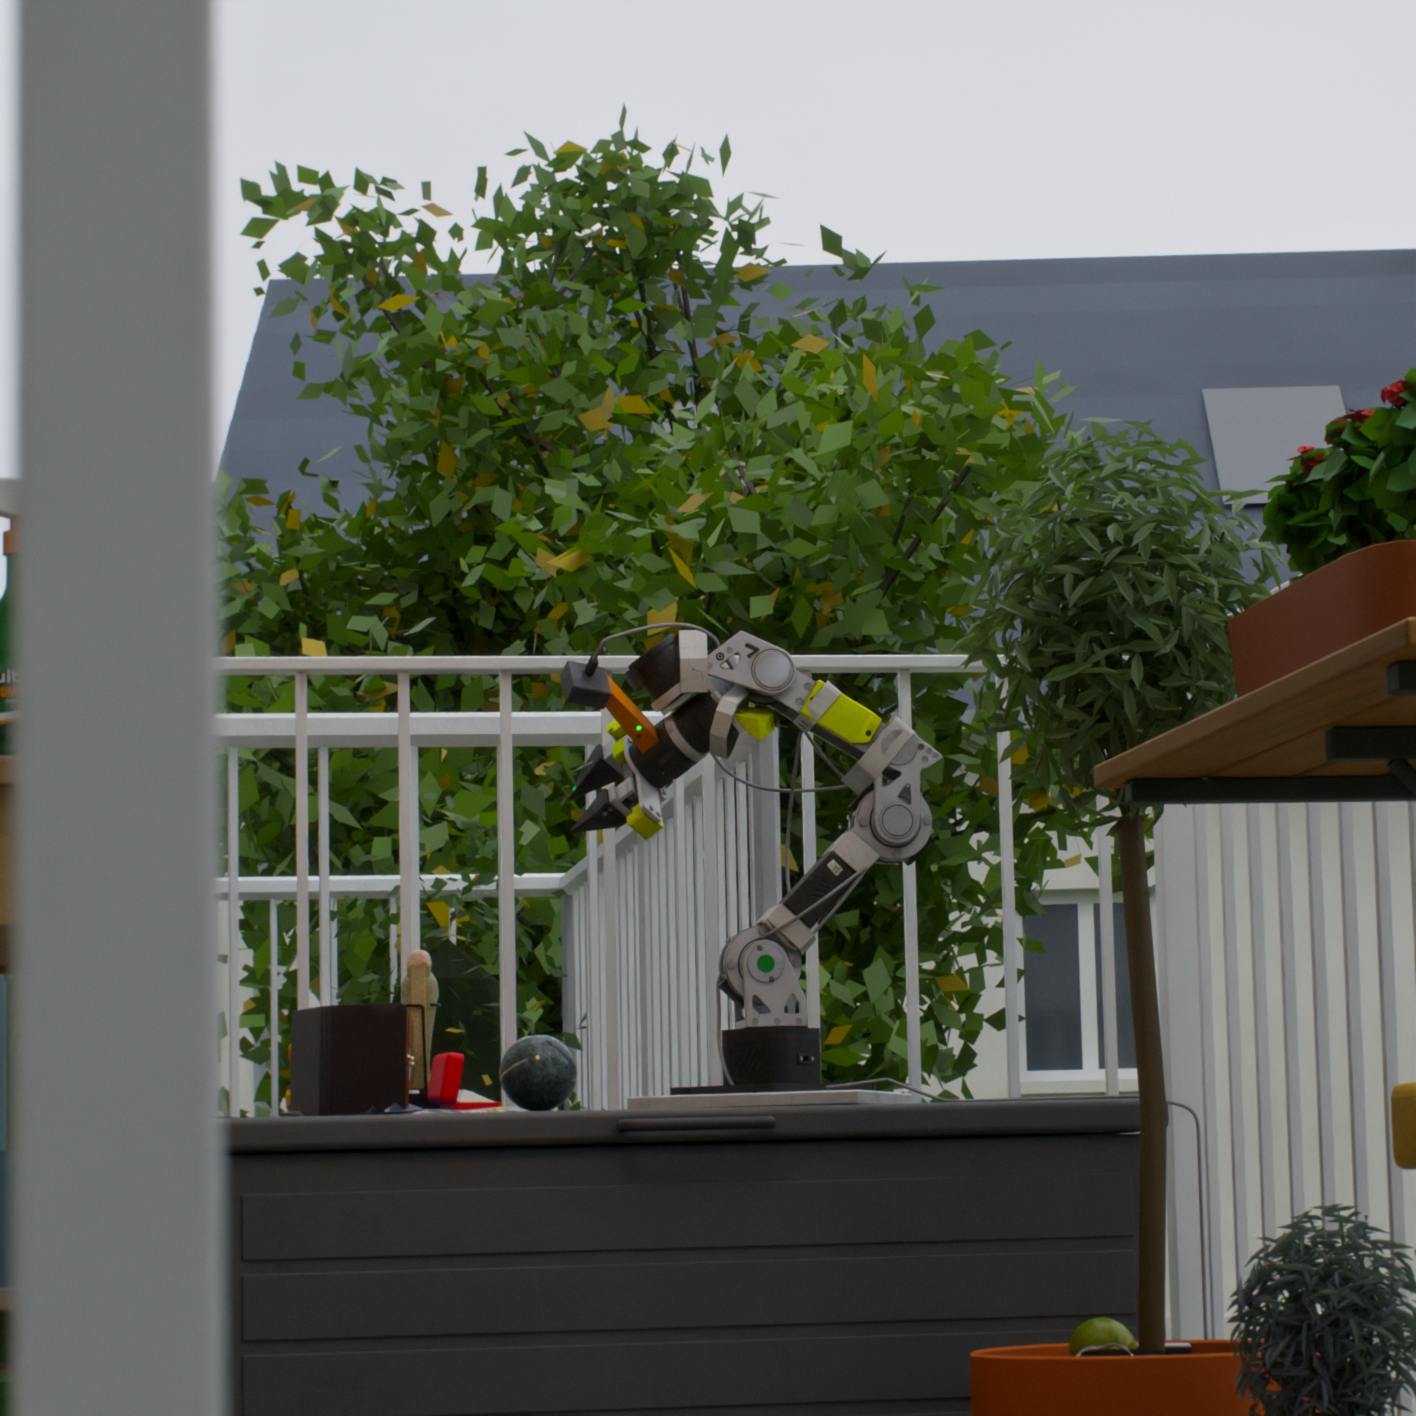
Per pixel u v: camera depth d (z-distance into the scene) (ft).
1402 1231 11.988
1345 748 7.911
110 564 0.776
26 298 0.781
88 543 0.776
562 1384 12.509
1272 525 11.376
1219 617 11.810
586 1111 12.606
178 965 0.768
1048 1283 12.800
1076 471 12.420
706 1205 12.654
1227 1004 13.859
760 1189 12.689
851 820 13.424
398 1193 12.503
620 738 13.637
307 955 14.070
